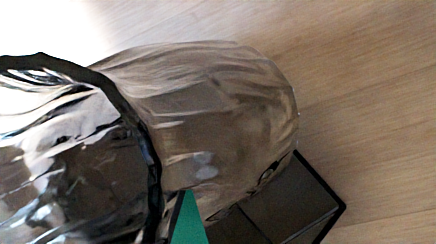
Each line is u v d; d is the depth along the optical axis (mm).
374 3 422
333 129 479
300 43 460
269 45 473
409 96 440
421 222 480
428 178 461
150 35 520
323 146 490
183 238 174
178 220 187
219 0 475
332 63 455
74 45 563
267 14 462
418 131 448
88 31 549
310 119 485
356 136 473
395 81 439
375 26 429
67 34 562
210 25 489
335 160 491
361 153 477
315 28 449
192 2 487
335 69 456
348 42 443
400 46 427
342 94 463
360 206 499
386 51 433
